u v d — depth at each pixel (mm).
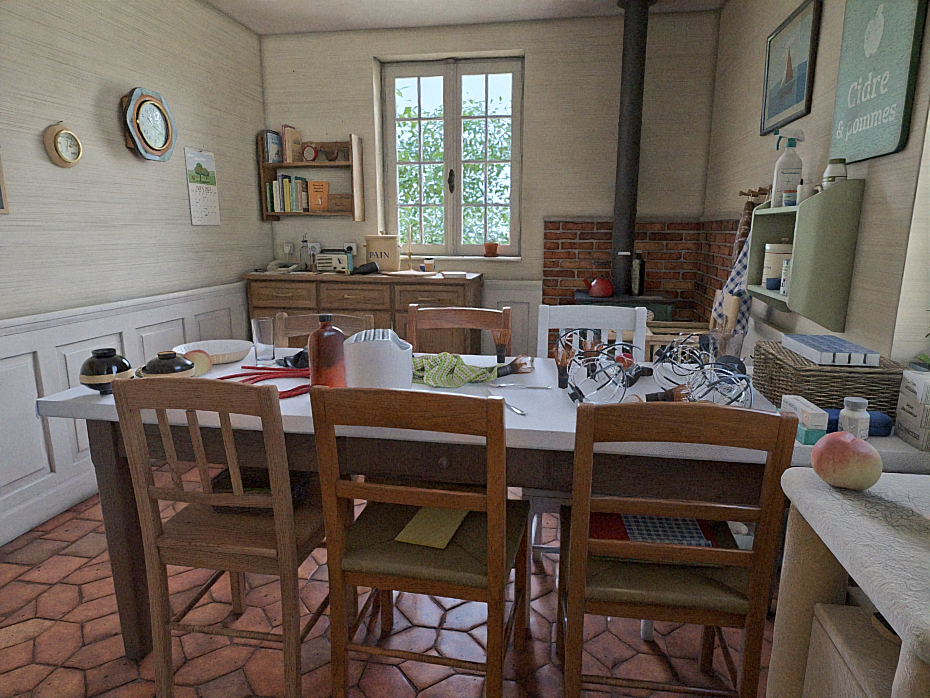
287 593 1355
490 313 1979
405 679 1561
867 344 1585
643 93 3358
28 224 2293
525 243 3875
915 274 1431
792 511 866
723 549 1155
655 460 1258
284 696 1503
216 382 1215
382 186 4088
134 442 1312
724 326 2419
